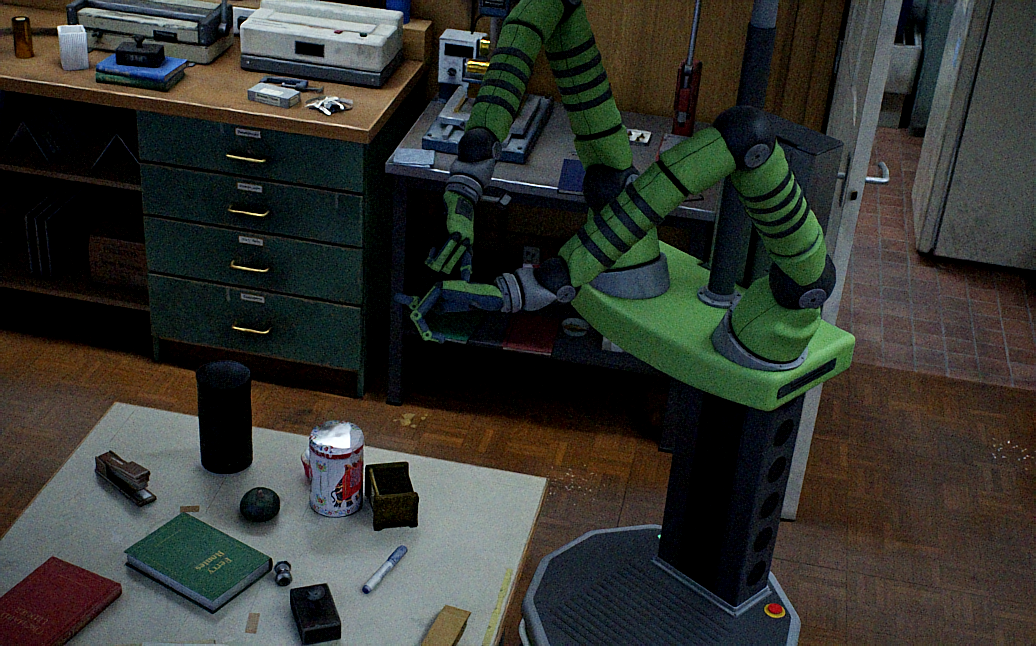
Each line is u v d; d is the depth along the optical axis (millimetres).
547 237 4766
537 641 3161
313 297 4619
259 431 2893
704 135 2273
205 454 2742
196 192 4160
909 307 5187
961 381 4758
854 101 3693
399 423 4311
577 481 4120
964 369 4829
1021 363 4892
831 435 4421
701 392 3128
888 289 5296
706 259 4575
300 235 4161
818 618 3681
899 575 3855
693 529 3282
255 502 2618
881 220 5815
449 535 2648
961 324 5100
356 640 2391
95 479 2718
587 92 2762
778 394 2662
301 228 4149
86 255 4740
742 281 2951
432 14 4464
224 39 4335
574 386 4560
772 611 3276
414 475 2801
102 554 2533
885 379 4734
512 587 2536
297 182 4078
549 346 4231
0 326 4628
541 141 4194
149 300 4378
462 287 2311
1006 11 4994
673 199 2279
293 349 4360
